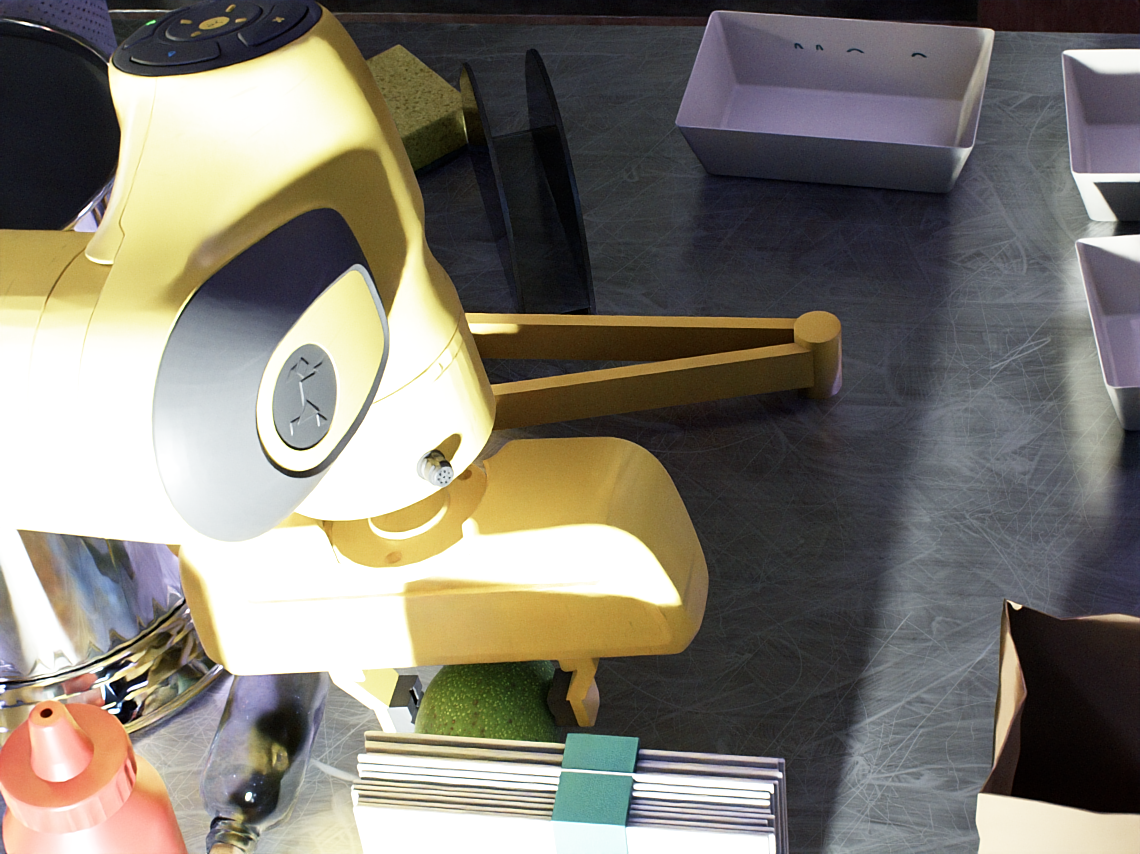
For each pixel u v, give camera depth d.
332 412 0.733
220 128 0.726
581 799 0.793
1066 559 1.016
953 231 1.176
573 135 1.260
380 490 0.819
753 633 1.004
